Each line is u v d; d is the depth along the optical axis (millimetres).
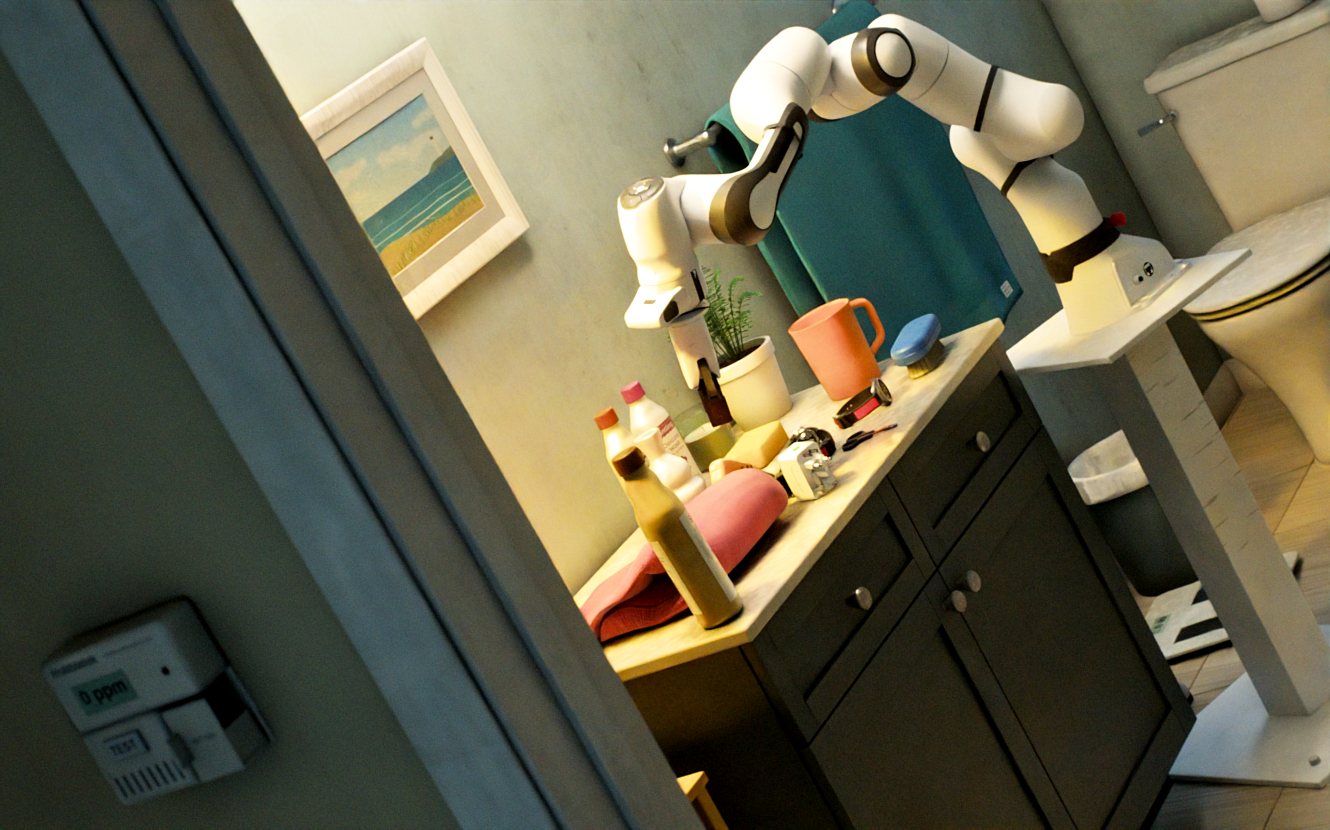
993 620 4218
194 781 1895
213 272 1741
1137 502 5429
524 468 4253
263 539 1830
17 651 1969
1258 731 4695
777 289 4971
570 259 4507
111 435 1846
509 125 4485
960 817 3982
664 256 3990
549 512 4269
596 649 1905
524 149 4497
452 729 1818
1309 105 5818
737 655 3708
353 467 1774
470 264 4264
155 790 1912
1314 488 5620
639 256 3999
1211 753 4708
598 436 4425
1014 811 4102
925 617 4053
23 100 1757
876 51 4210
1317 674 4662
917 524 4112
